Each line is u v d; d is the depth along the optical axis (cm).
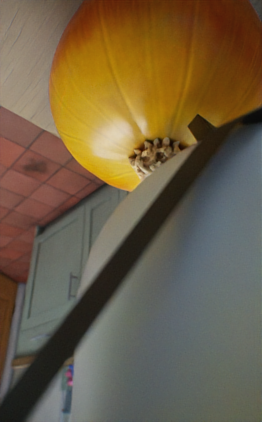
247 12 9.3
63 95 10.4
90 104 9.9
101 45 9.0
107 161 11.6
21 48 13.9
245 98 9.7
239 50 9.0
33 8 12.6
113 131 10.3
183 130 9.9
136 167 10.6
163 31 8.5
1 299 291.0
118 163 11.5
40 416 231.9
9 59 14.4
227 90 9.3
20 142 143.5
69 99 10.3
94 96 9.7
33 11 12.7
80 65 9.5
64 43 10.0
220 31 8.7
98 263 5.6
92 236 156.9
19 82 15.4
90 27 9.1
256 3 12.8
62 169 161.7
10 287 306.7
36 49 14.0
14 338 296.3
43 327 160.5
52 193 180.9
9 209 195.4
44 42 13.7
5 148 146.8
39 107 16.8
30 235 228.2
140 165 10.5
